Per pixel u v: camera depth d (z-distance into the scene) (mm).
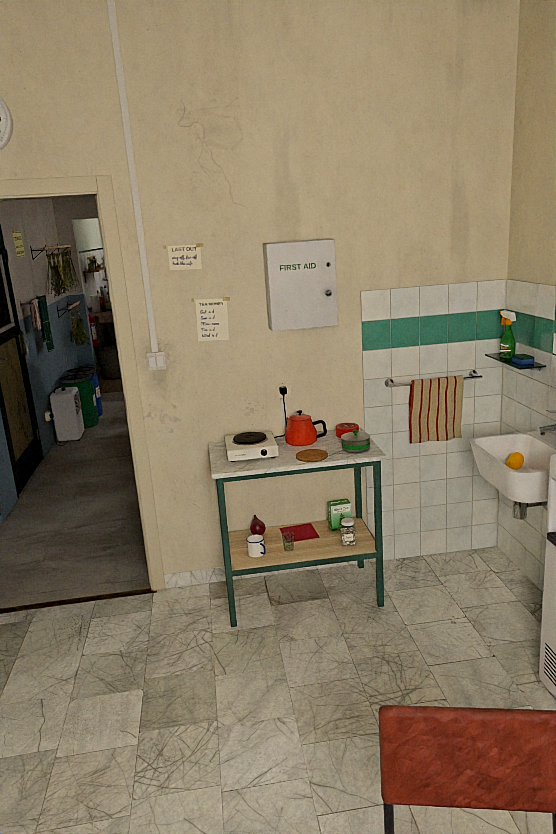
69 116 2792
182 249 3001
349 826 2049
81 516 4445
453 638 2907
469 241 3180
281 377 3238
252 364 3199
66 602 3399
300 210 3028
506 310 3278
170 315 3078
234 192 2966
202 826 2083
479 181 3107
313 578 3468
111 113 2810
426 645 2871
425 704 2529
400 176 3049
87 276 9018
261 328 3156
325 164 2988
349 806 2117
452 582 3346
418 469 3473
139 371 3131
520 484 2565
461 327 3286
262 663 2824
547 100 2769
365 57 2889
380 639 2932
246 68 2835
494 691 2575
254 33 2802
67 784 2279
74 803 2202
